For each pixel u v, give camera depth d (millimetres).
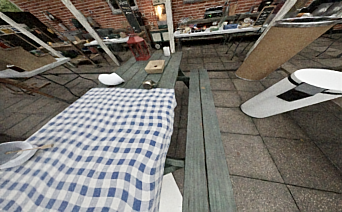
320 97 556
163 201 659
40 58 1188
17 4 2945
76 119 459
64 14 3061
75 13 1544
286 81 654
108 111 476
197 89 936
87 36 3278
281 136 892
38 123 1360
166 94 519
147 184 249
